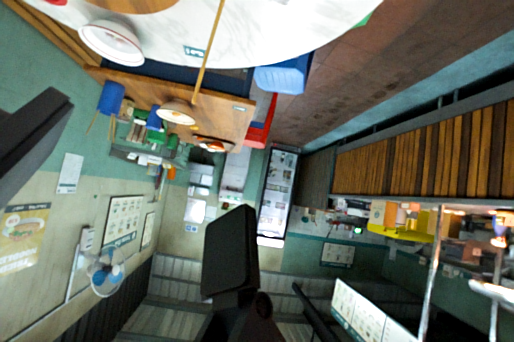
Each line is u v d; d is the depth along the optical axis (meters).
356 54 1.494
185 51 0.558
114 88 0.824
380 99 2.022
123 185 2.476
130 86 0.855
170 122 1.103
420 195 1.700
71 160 1.512
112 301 2.707
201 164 4.699
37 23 1.020
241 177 4.614
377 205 2.199
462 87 1.554
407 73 1.557
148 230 3.662
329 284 5.060
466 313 3.211
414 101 1.907
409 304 5.366
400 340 1.887
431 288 1.446
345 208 5.196
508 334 2.735
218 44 0.510
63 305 1.666
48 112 0.054
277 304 4.824
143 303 3.967
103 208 2.102
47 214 1.373
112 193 2.241
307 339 3.924
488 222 2.715
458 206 1.453
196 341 0.081
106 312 2.584
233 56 0.551
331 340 2.896
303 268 4.936
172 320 3.742
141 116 1.152
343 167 3.077
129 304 3.364
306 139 3.852
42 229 1.352
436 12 1.041
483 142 1.272
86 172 1.725
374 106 2.184
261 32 0.445
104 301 2.482
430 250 4.073
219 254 0.102
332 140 3.608
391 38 1.273
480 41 1.148
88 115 1.607
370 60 1.521
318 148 4.281
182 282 4.472
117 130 2.068
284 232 4.263
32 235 1.285
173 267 4.508
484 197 1.210
